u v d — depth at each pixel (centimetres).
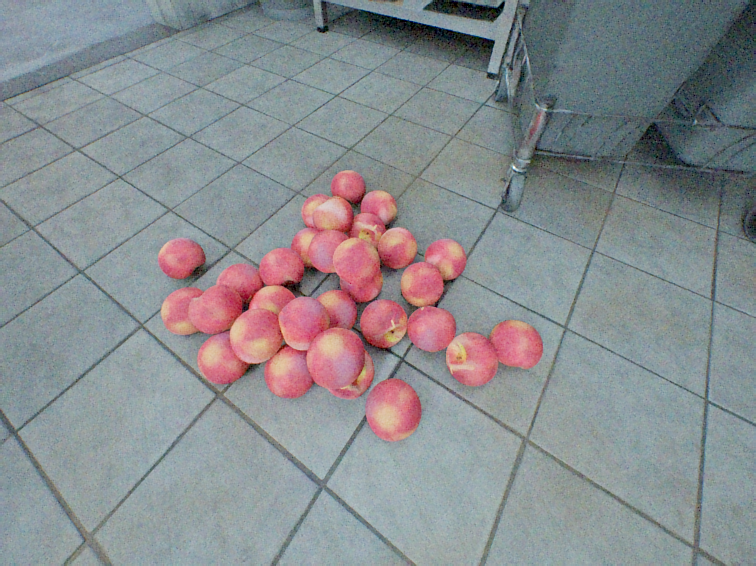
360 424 46.7
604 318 56.0
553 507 40.8
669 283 60.0
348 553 38.5
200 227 69.5
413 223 69.5
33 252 65.8
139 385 50.0
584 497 41.4
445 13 104.0
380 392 42.8
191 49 123.2
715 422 46.4
